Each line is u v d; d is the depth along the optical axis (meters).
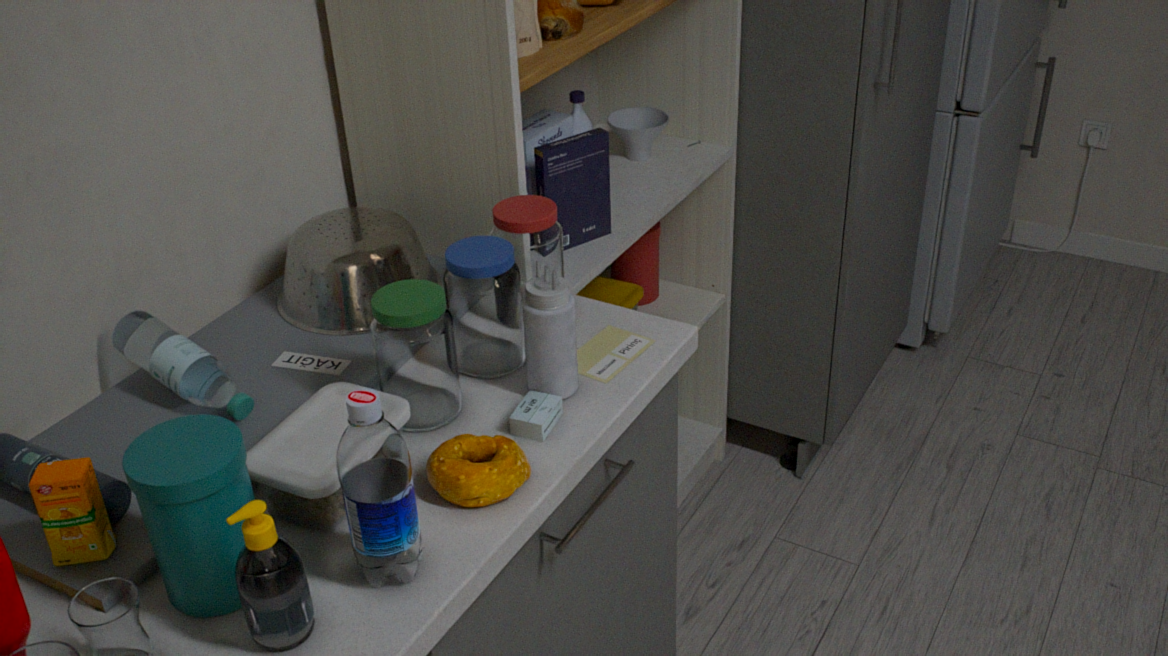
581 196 1.919
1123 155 3.342
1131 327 3.180
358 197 1.801
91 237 1.414
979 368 3.036
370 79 1.666
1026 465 2.685
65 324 1.411
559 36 1.704
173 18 1.442
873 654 2.214
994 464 2.692
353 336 1.548
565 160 1.866
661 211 2.072
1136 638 2.223
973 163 2.751
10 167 1.295
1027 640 2.229
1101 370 3.007
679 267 2.523
